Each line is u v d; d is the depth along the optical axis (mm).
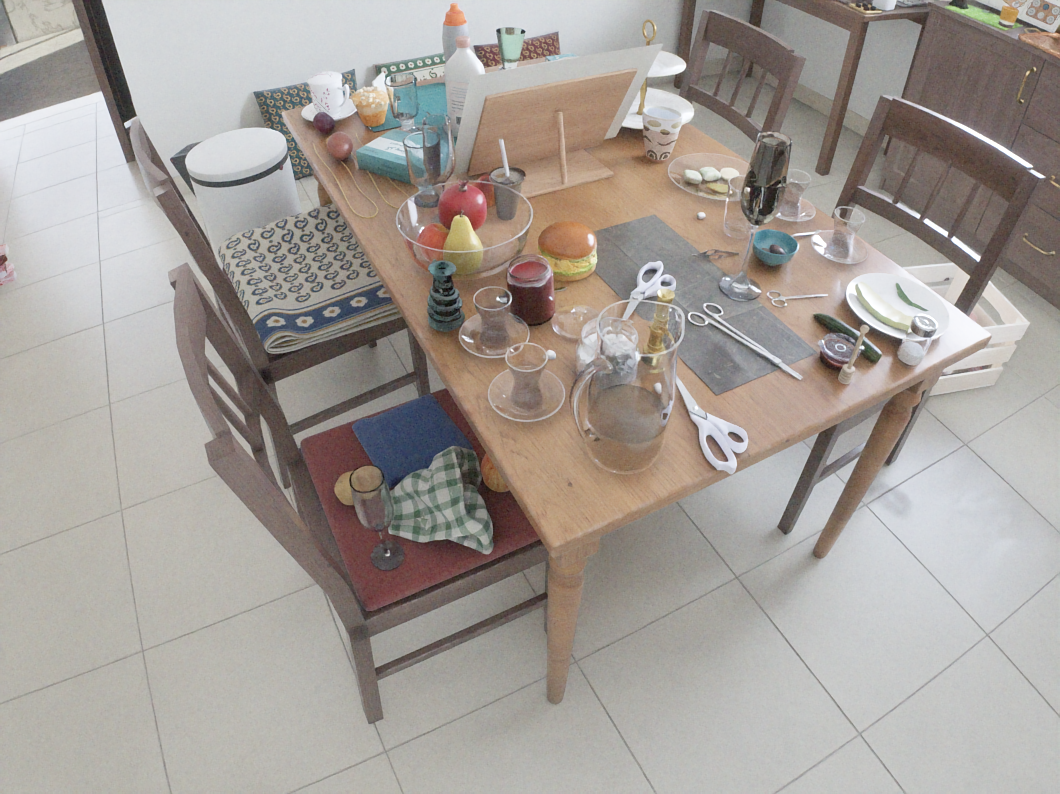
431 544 1202
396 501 1256
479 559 1192
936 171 2666
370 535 1215
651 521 1779
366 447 1343
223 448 781
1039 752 1309
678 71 1551
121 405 2084
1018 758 1306
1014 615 1547
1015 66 2187
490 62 3188
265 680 1487
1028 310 2386
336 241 1842
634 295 1186
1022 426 1982
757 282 1239
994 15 2317
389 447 1346
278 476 1890
